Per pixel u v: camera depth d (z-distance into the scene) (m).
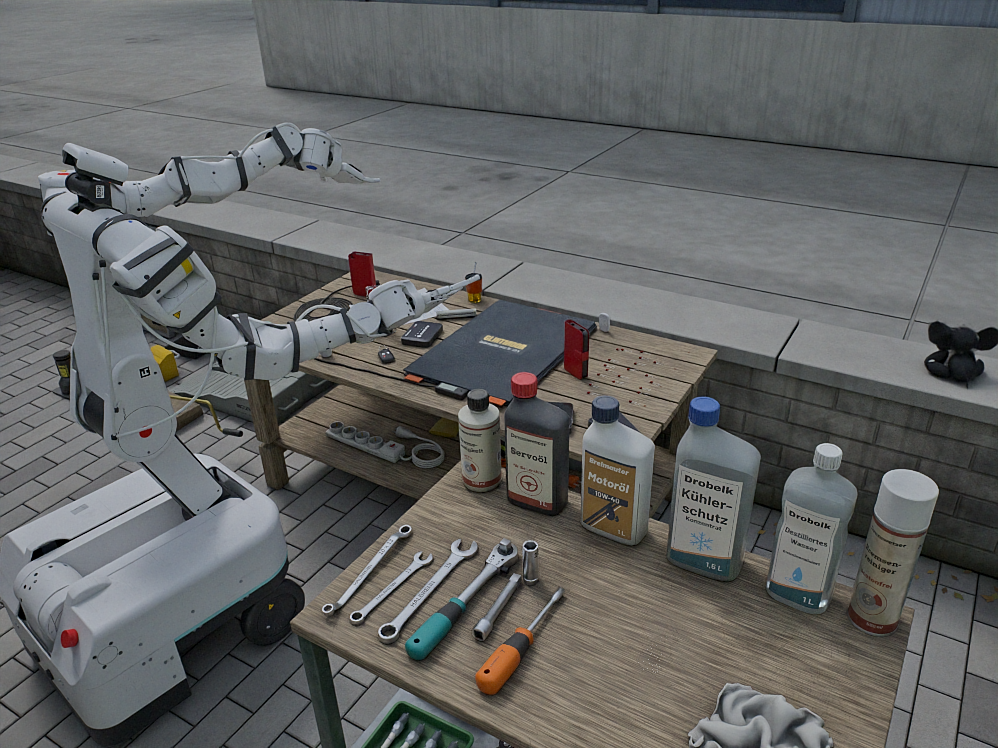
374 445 2.601
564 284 2.848
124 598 1.842
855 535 2.525
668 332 2.521
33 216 4.180
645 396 2.189
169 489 2.017
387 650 1.102
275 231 3.383
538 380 2.253
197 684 2.091
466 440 1.339
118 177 1.659
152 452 1.878
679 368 2.314
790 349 2.405
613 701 1.024
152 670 1.893
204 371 3.504
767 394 2.460
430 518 1.336
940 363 2.239
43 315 4.029
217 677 2.109
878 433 2.332
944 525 2.354
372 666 1.085
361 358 2.410
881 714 0.998
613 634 1.116
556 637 1.114
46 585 1.887
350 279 2.923
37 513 2.703
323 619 1.153
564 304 2.708
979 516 2.287
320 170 2.200
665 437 2.730
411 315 1.913
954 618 2.220
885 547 1.034
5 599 2.020
